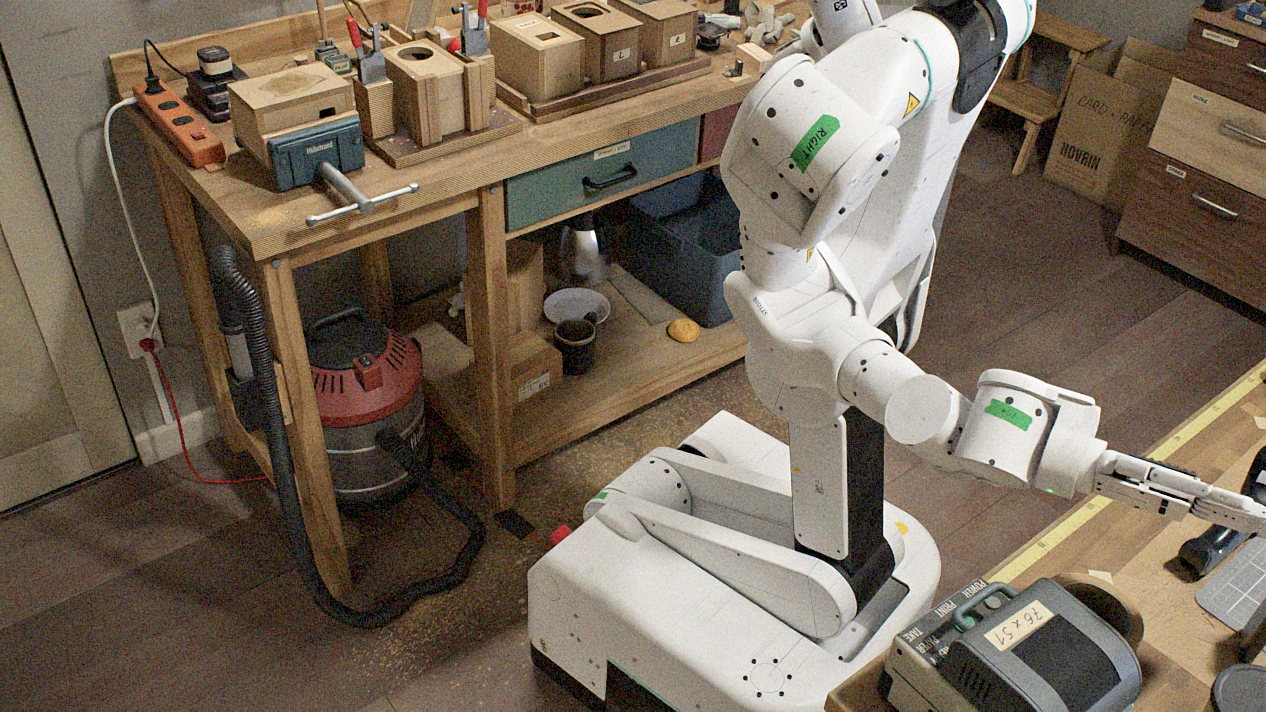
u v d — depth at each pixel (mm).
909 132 1149
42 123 1890
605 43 1924
